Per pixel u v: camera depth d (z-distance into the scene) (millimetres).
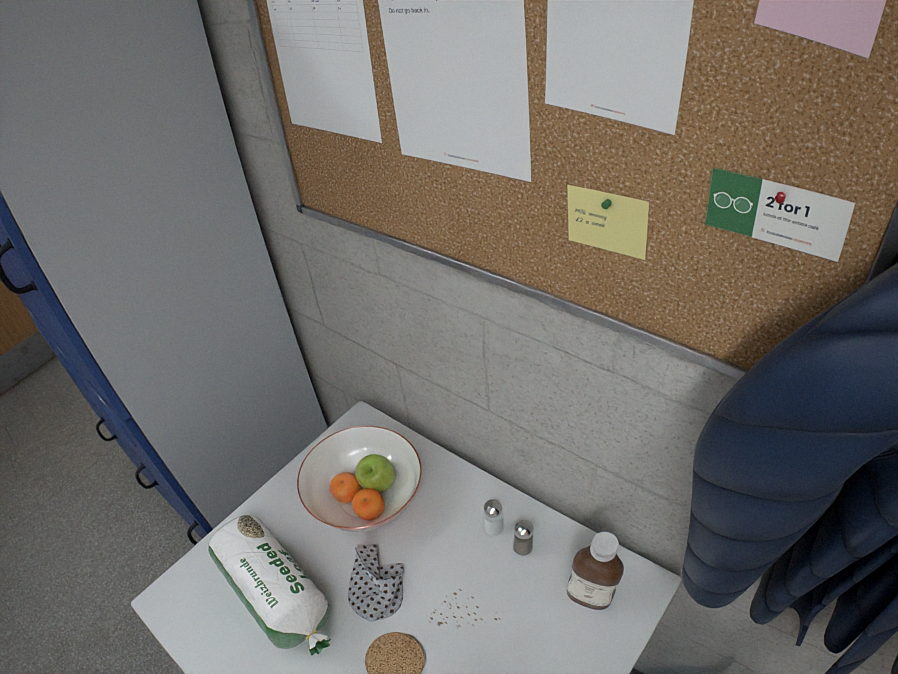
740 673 1019
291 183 983
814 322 396
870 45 348
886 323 336
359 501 1049
